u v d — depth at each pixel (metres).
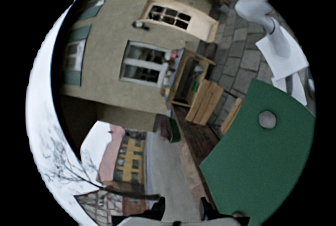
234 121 0.484
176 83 1.804
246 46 0.901
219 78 1.618
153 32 1.642
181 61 1.594
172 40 1.826
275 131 0.213
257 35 0.598
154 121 6.860
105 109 5.620
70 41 0.869
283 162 0.110
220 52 1.590
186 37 1.820
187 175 0.860
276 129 0.209
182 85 2.482
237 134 0.447
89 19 0.793
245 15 0.111
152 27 1.562
